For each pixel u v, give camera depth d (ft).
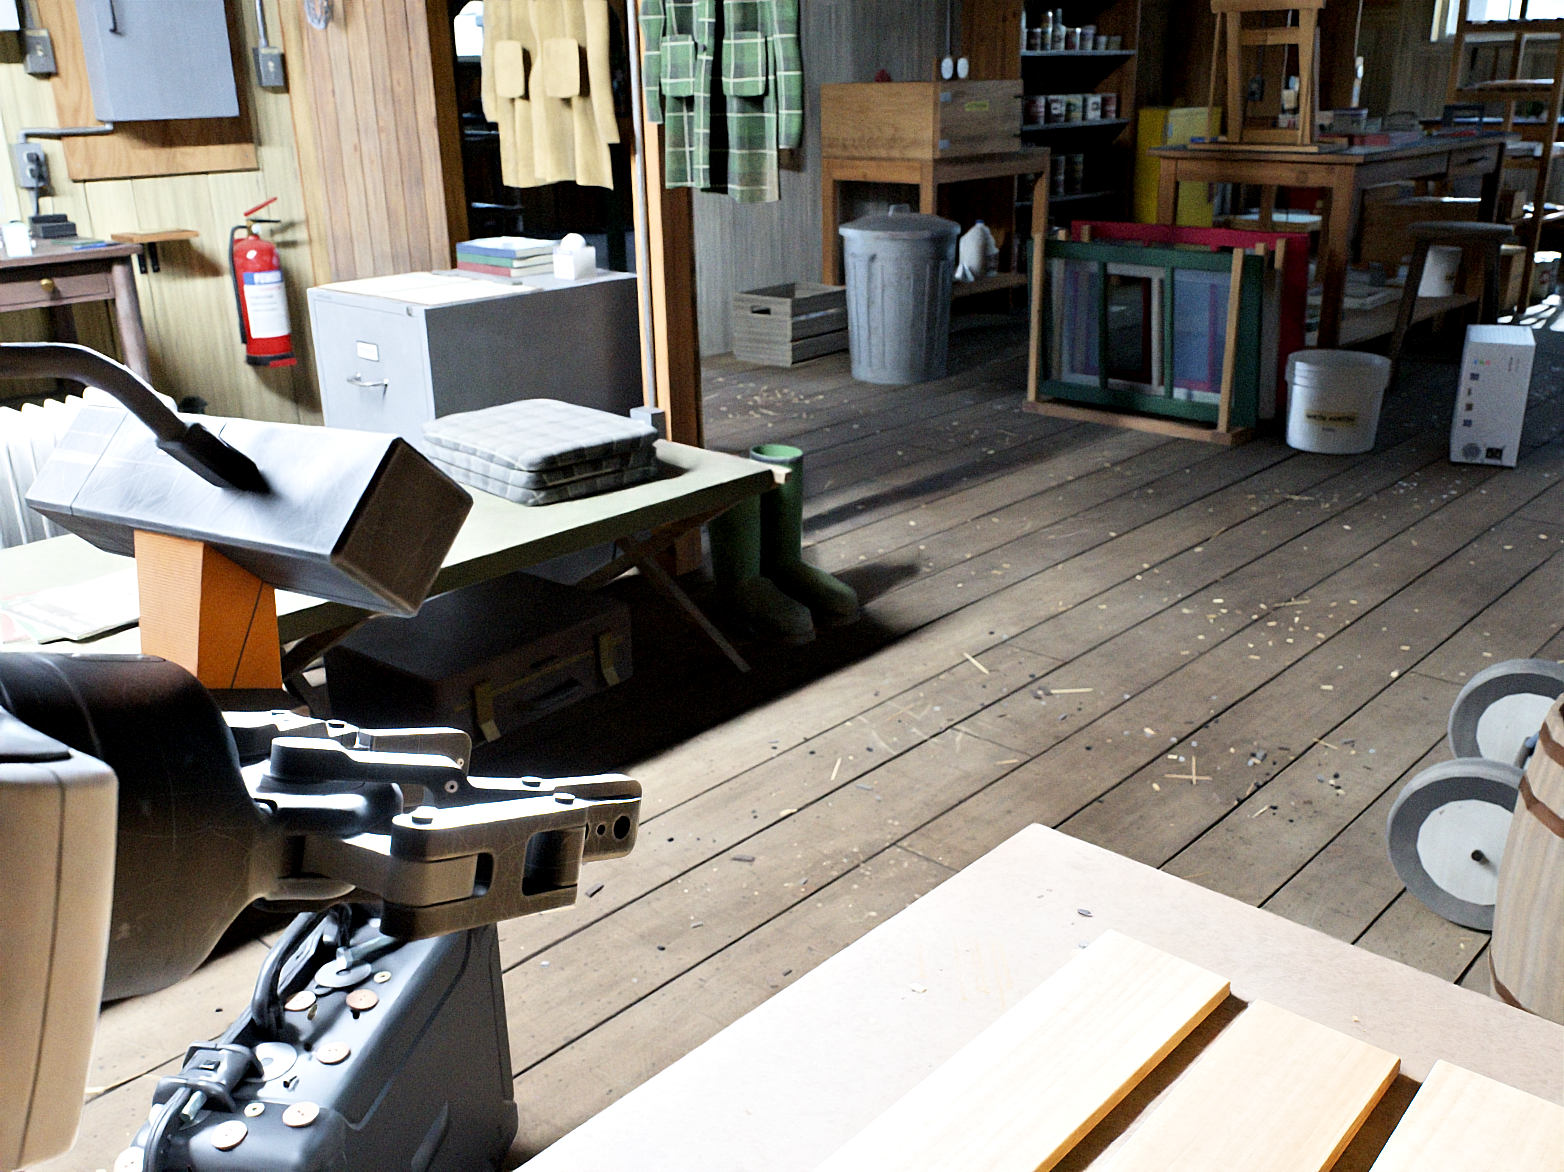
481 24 33.349
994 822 7.695
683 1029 6.082
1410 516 12.673
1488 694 7.645
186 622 1.030
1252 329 14.768
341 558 0.916
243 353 15.239
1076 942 2.327
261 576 1.039
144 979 0.972
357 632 9.045
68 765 0.734
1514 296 23.070
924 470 14.383
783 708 9.108
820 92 20.787
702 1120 1.949
